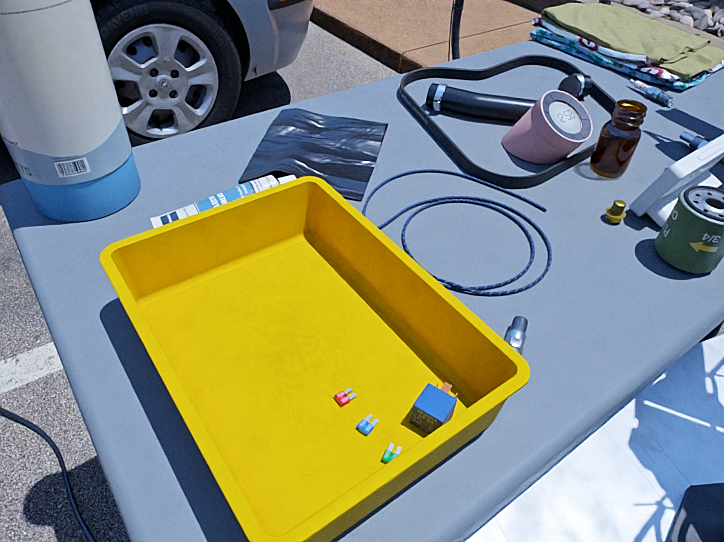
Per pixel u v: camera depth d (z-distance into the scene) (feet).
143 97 5.855
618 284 1.789
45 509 3.501
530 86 2.900
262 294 1.662
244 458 1.270
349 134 2.367
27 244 1.799
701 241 1.734
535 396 1.451
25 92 1.549
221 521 1.175
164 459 1.272
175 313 1.589
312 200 1.794
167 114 6.216
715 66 3.175
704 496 1.584
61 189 1.790
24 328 4.585
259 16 6.125
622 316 1.683
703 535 1.500
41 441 3.845
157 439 1.308
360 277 1.714
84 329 1.545
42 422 3.954
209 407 1.365
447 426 1.116
